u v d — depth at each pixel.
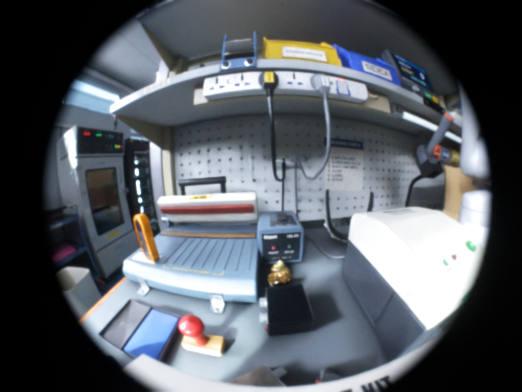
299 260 0.365
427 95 0.220
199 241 0.389
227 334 0.172
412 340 0.065
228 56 0.210
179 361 0.106
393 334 0.095
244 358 0.130
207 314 0.210
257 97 0.249
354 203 0.552
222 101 0.252
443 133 0.195
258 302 0.249
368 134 0.497
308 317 0.171
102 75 0.953
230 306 0.236
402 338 0.079
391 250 0.147
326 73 0.211
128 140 1.417
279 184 0.536
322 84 0.193
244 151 0.513
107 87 1.166
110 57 0.794
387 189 0.542
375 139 0.500
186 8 0.176
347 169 0.525
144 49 0.998
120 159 1.314
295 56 0.202
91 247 0.841
